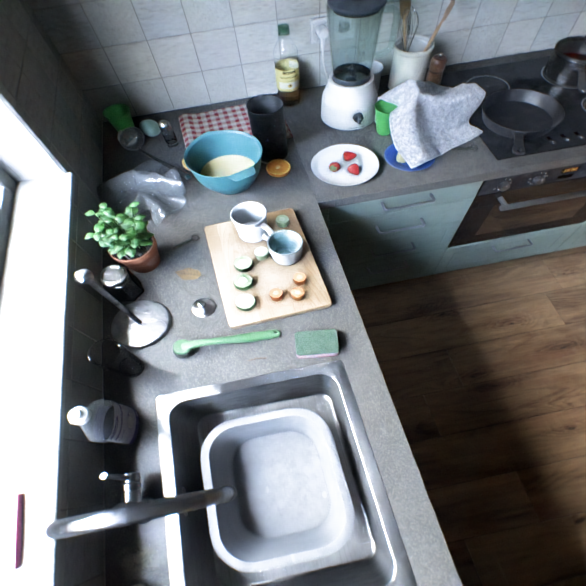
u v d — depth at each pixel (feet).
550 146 4.049
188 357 3.114
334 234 4.656
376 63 4.482
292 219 3.668
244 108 4.593
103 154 4.367
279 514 3.046
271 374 3.004
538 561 4.687
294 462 3.228
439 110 3.929
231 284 3.348
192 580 2.485
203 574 2.668
